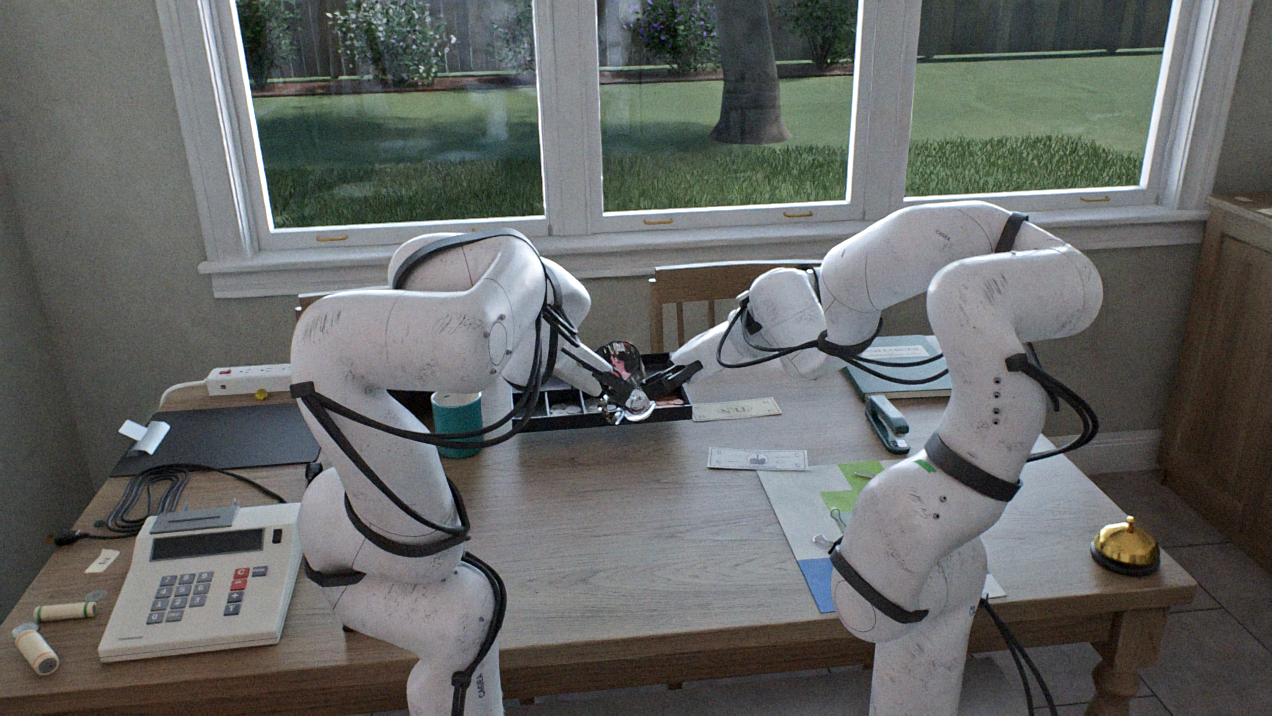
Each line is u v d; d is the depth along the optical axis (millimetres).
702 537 1384
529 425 1600
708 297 2102
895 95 2521
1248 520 2531
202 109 2277
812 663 1294
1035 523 1401
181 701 1200
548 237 2557
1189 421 2741
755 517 1428
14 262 2300
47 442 2398
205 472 1577
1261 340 2446
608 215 2567
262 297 2480
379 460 822
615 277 2570
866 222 2628
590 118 2462
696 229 2598
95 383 2516
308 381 804
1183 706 2101
